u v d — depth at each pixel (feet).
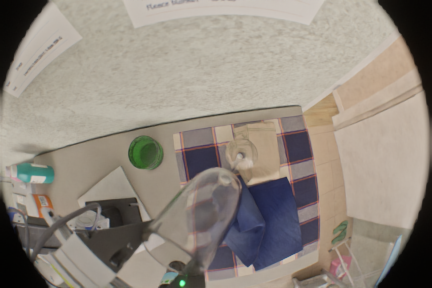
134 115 1.128
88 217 0.839
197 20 0.436
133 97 0.870
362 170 3.183
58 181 1.277
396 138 1.801
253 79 0.915
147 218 1.228
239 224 1.168
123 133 1.390
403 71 1.282
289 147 1.377
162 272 1.150
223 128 1.400
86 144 1.366
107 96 0.768
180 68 0.708
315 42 0.554
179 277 0.350
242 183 1.228
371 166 2.795
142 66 0.622
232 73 0.826
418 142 1.045
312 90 1.138
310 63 0.744
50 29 0.194
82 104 0.744
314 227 1.231
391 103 1.850
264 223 1.168
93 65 0.492
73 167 1.317
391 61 1.599
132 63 0.580
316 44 0.568
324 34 0.484
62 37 0.266
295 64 0.762
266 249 1.198
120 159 1.345
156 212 1.268
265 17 0.436
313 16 0.389
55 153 1.338
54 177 1.283
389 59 1.645
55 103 0.599
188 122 1.411
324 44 0.557
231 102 1.234
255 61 0.730
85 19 0.262
